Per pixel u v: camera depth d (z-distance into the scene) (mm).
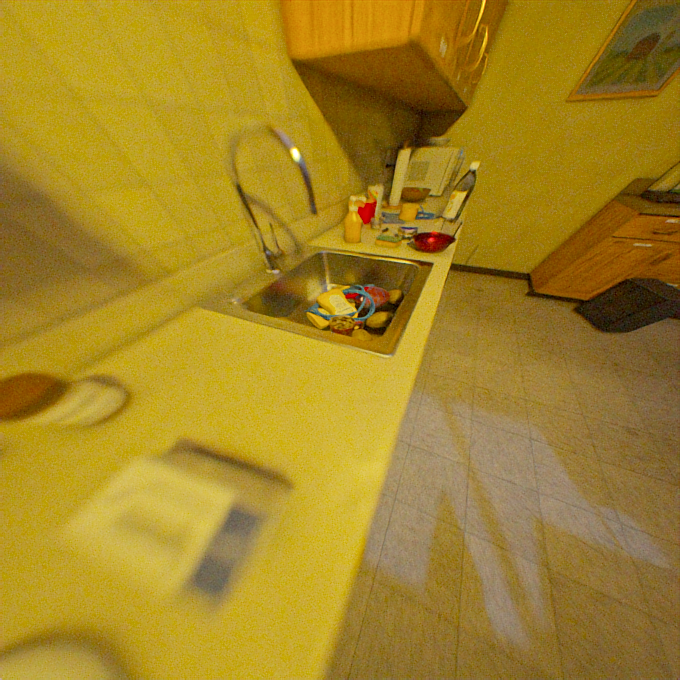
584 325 1614
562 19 966
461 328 1610
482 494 857
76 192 283
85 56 247
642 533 766
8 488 237
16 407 206
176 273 436
